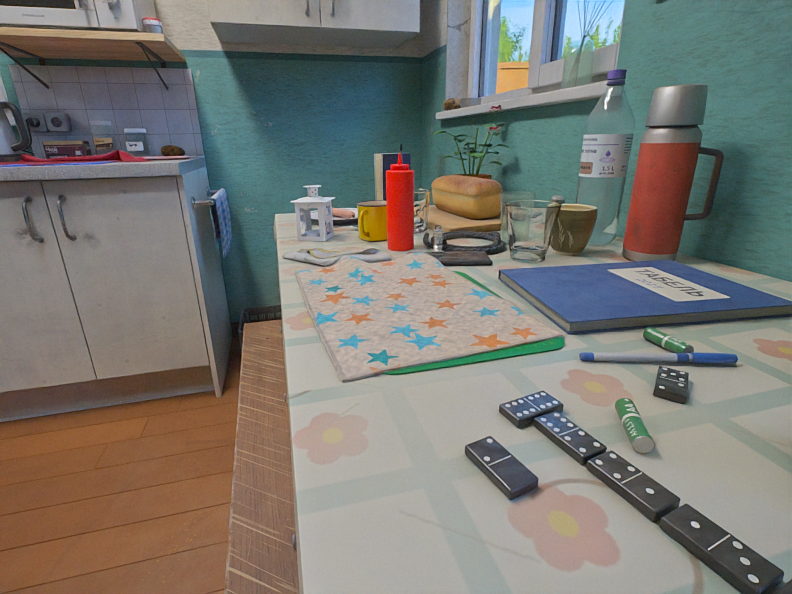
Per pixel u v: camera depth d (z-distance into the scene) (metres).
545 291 0.571
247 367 1.043
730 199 0.725
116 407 1.648
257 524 0.612
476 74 1.785
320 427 0.332
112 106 1.772
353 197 2.166
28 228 1.310
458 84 1.829
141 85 1.775
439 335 0.472
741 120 0.696
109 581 0.988
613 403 0.355
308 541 0.237
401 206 0.829
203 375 1.721
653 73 0.844
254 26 1.585
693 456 0.295
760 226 0.684
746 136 0.691
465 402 0.360
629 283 0.596
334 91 1.985
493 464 0.279
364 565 0.223
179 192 1.428
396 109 2.084
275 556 0.564
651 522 0.245
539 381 0.389
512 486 0.261
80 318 1.472
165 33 1.749
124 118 1.796
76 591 0.967
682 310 0.500
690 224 0.800
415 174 2.213
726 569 0.210
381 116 2.076
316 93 1.968
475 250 0.817
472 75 1.787
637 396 0.365
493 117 1.348
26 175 1.269
